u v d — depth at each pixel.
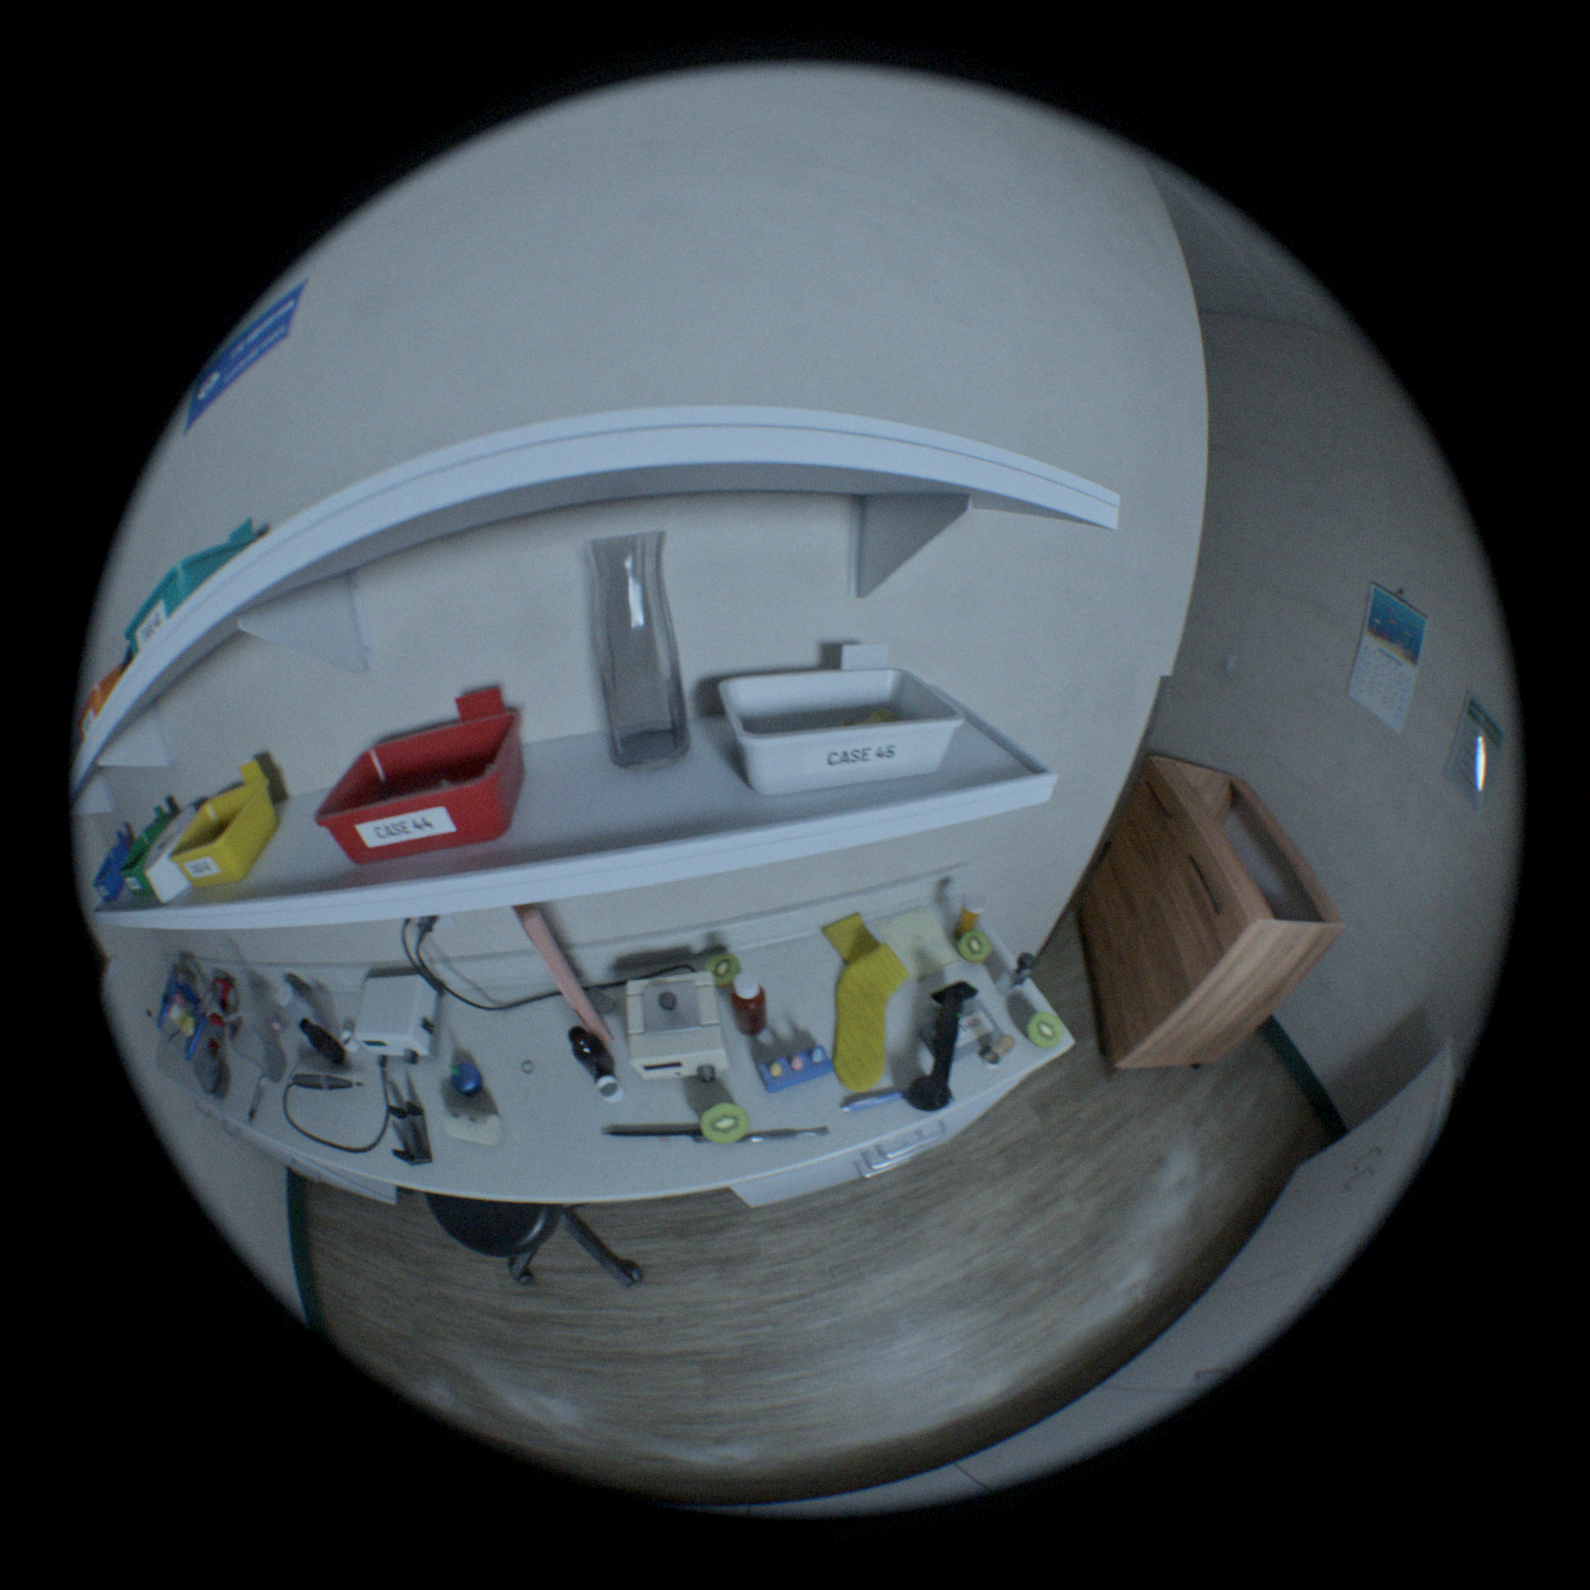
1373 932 0.566
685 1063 0.484
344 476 0.207
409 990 0.467
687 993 0.544
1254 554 0.935
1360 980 0.581
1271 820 0.957
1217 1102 0.868
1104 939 1.390
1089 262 0.222
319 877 0.243
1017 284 0.264
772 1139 0.447
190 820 0.183
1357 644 0.597
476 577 0.334
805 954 0.701
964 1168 0.933
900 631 0.513
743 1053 0.553
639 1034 0.491
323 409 0.142
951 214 0.190
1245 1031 0.828
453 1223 0.387
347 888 0.228
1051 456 0.424
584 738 0.450
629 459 0.166
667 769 0.400
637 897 0.610
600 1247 0.651
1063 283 0.257
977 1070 0.521
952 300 0.282
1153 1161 0.786
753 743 0.323
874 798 0.369
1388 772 0.539
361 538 0.132
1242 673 1.151
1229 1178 0.593
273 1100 0.240
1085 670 0.643
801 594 0.455
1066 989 1.429
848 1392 0.346
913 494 0.327
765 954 0.699
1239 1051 1.002
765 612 0.454
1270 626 0.969
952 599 0.508
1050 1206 0.772
